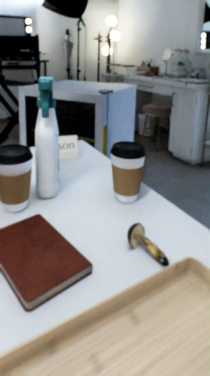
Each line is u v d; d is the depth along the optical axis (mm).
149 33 3802
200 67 3050
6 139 3232
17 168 452
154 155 2831
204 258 378
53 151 506
